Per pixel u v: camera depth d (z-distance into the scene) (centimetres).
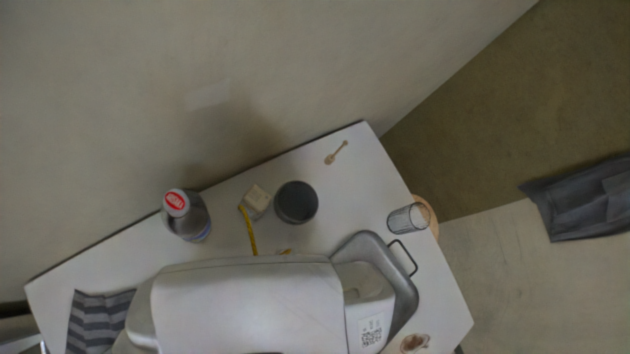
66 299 34.7
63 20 8.8
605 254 46.1
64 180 21.2
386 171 67.0
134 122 22.2
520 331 86.4
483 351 112.9
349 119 66.0
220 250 48.8
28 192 17.7
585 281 54.2
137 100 19.8
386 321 15.2
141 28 13.6
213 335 6.7
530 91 56.2
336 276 7.9
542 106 54.7
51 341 30.2
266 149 53.7
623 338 37.1
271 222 53.7
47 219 24.1
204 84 23.9
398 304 56.6
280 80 31.4
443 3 29.5
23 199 17.7
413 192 121.4
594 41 32.2
